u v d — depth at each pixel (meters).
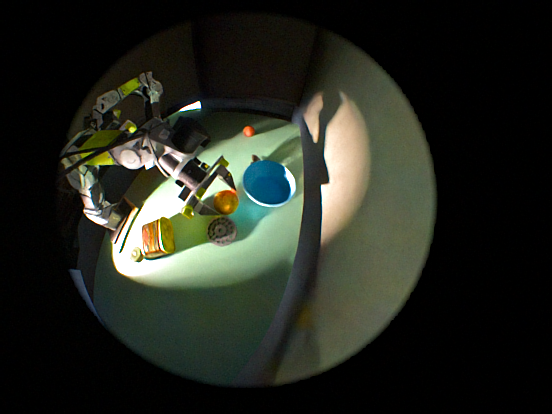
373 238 0.092
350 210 0.177
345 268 0.128
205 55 0.735
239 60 0.861
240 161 0.381
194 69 0.926
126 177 1.333
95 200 0.104
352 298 0.070
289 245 0.241
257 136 0.482
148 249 0.169
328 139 0.343
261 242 0.246
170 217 0.268
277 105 2.498
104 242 0.178
